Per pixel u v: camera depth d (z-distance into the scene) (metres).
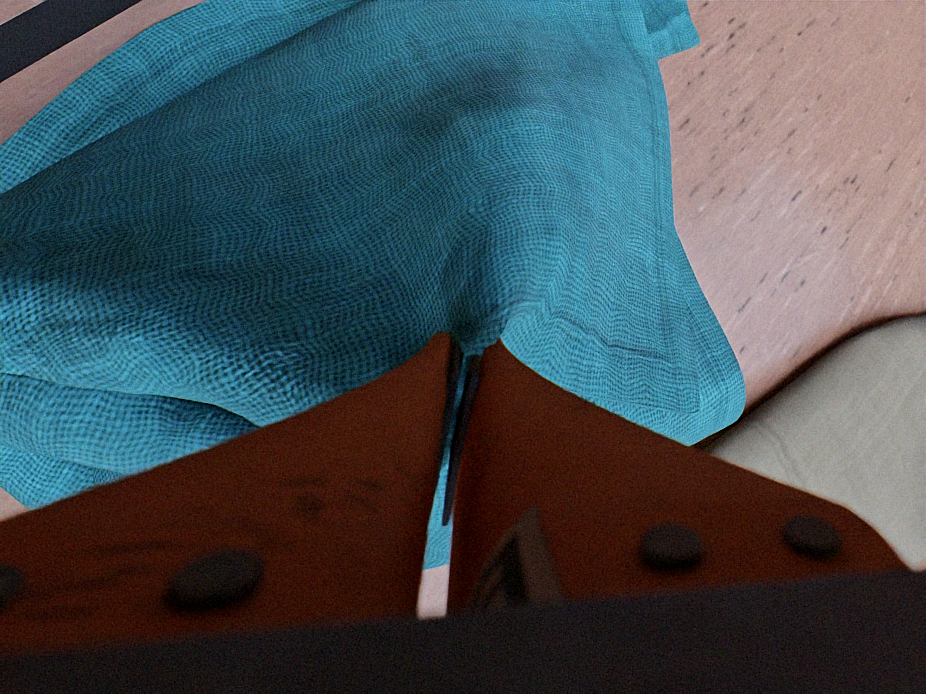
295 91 0.173
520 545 0.050
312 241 0.131
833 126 0.318
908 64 0.350
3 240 0.122
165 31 0.196
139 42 0.192
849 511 0.057
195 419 0.116
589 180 0.155
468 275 0.113
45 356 0.110
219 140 0.154
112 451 0.112
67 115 0.181
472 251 0.117
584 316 0.140
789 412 0.262
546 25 0.219
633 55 0.232
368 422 0.064
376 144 0.153
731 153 0.288
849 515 0.057
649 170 0.199
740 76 0.296
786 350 0.286
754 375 0.276
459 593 0.058
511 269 0.114
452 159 0.141
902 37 0.351
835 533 0.051
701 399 0.170
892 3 0.351
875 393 0.280
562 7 0.232
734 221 0.283
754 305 0.282
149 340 0.109
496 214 0.125
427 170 0.141
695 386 0.168
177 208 0.134
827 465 0.266
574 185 0.146
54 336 0.111
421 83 0.172
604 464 0.059
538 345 0.123
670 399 0.158
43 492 0.163
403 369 0.083
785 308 0.289
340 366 0.109
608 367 0.145
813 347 0.293
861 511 0.275
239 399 0.107
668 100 0.276
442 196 0.132
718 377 0.179
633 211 0.180
